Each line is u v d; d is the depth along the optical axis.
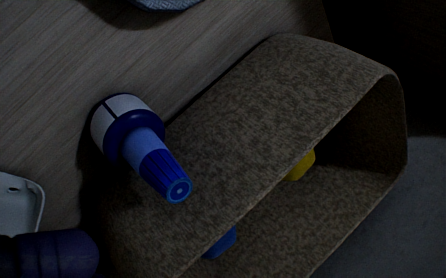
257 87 0.260
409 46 0.368
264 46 0.286
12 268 0.085
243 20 0.281
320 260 0.322
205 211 0.217
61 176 0.253
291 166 0.215
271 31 0.301
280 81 0.254
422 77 0.386
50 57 0.213
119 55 0.238
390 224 0.342
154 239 0.219
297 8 0.305
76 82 0.229
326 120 0.222
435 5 0.302
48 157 0.241
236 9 0.272
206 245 0.205
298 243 0.337
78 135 0.247
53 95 0.224
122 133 0.225
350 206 0.338
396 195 0.355
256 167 0.222
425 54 0.357
